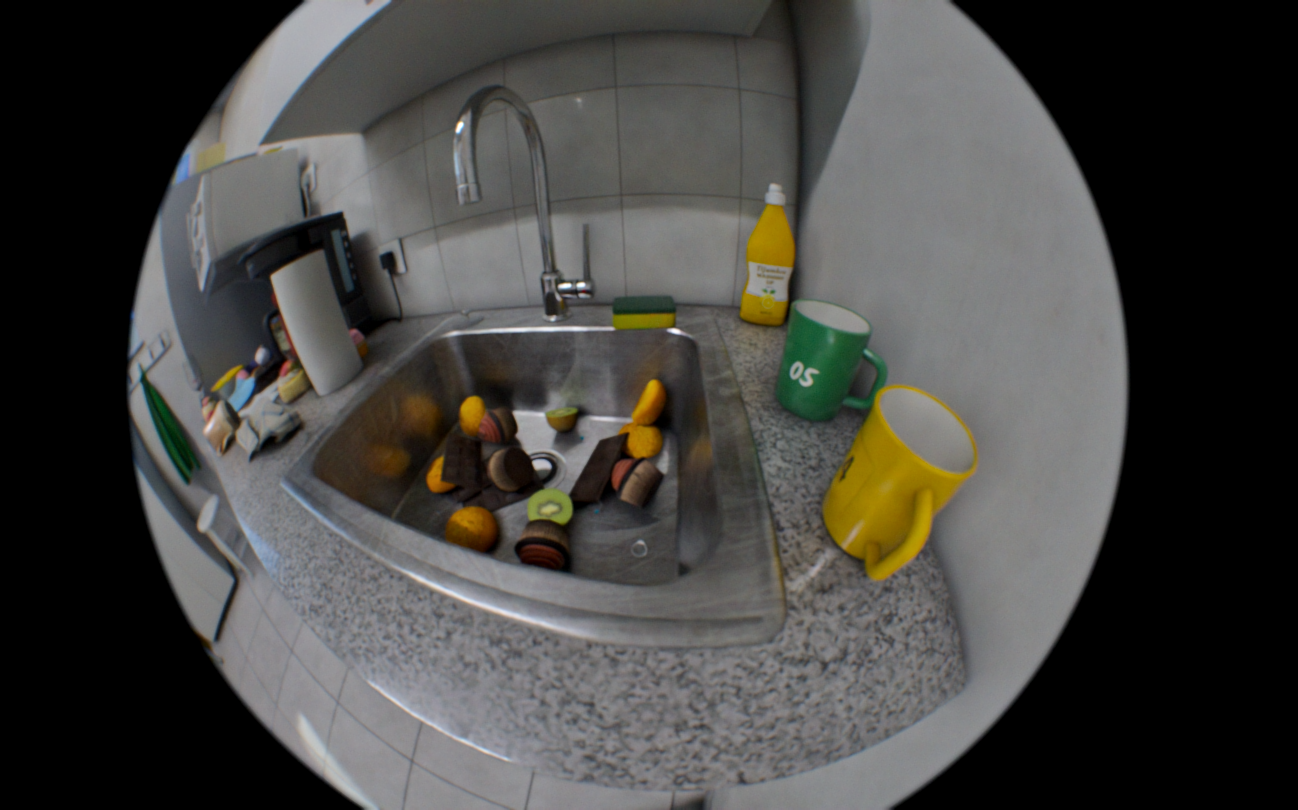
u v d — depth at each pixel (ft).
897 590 0.353
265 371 1.241
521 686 0.306
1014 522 0.177
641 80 1.007
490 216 1.529
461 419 1.587
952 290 0.424
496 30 0.614
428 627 0.367
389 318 1.976
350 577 0.403
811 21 0.454
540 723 0.248
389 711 1.041
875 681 0.212
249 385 1.227
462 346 1.620
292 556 0.373
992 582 0.174
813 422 0.832
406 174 1.337
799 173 1.198
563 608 0.439
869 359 0.673
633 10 0.610
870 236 0.759
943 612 0.250
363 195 1.396
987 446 0.312
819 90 0.733
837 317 0.838
